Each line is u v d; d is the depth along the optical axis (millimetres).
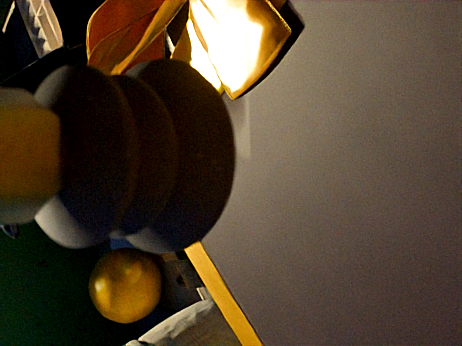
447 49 100
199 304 426
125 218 55
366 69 120
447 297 127
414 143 117
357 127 130
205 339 381
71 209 50
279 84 147
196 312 411
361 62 120
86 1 392
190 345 376
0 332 610
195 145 56
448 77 103
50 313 648
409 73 110
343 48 123
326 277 167
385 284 145
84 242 52
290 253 179
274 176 168
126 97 54
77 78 51
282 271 188
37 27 442
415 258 131
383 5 108
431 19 100
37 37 449
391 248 137
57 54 376
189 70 60
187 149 56
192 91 58
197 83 58
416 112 113
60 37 406
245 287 217
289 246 177
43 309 643
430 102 109
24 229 644
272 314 208
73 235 52
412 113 114
